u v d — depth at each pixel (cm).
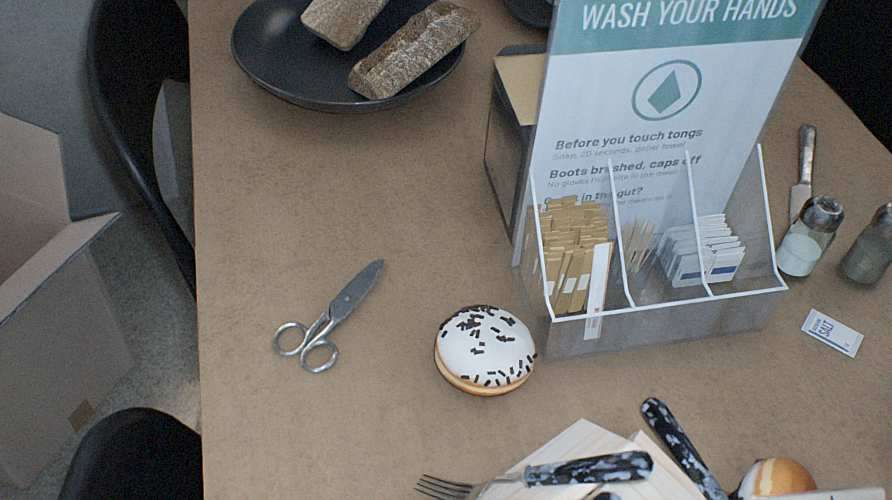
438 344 62.1
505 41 99.7
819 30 115.6
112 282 161.5
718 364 66.4
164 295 159.9
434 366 64.7
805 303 71.8
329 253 72.8
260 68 88.3
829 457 60.8
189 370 147.8
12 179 118.2
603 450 51.6
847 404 64.3
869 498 52.8
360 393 62.5
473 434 60.5
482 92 91.7
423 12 87.8
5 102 145.0
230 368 63.4
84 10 139.5
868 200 82.3
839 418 63.4
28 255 133.6
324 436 59.7
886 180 84.8
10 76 141.9
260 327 66.4
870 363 67.4
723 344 68.0
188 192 181.2
